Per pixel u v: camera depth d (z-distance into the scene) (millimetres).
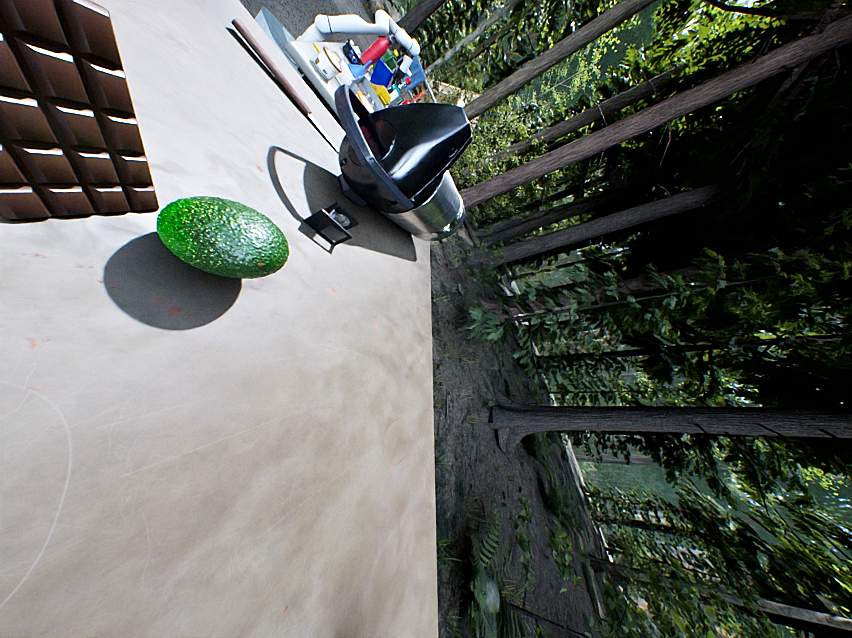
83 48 96
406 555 252
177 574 122
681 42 4026
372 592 207
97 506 109
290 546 167
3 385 100
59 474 104
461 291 4121
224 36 283
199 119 218
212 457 148
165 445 133
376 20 1510
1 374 101
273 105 317
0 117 92
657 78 5137
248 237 139
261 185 254
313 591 170
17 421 100
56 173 114
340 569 190
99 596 102
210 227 130
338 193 383
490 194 4963
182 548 126
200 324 166
